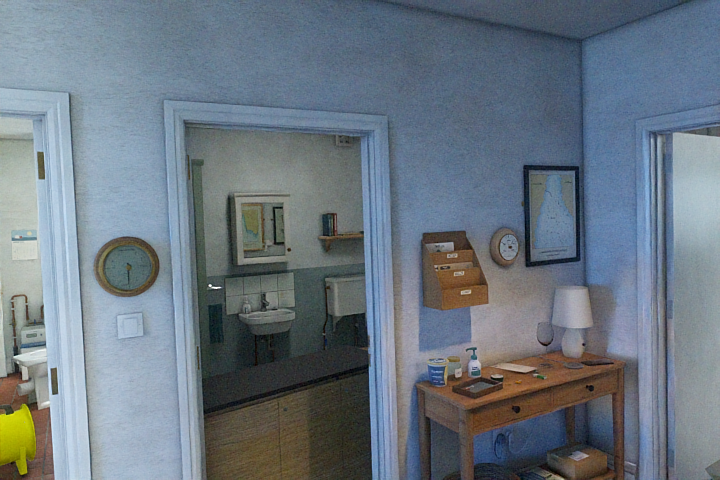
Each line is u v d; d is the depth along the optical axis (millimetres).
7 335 5757
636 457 2890
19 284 5801
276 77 2158
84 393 1826
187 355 1997
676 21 2583
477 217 2701
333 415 2863
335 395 2870
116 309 1886
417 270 2525
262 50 2127
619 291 2928
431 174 2552
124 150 1887
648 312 2774
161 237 1955
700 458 2956
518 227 2844
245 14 2090
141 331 1920
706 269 2947
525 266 2876
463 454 2231
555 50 2952
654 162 2743
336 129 2296
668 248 2792
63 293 1791
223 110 2038
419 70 2504
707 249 2948
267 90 2141
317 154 4655
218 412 2458
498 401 2307
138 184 1912
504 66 2768
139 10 1901
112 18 1858
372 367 2476
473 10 2540
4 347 5603
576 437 3112
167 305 1970
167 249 1966
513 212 2823
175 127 1957
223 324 4281
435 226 2571
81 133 1819
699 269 2908
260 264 4423
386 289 2425
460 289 2463
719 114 2423
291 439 2692
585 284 3119
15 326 5753
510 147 2802
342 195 4785
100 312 1861
